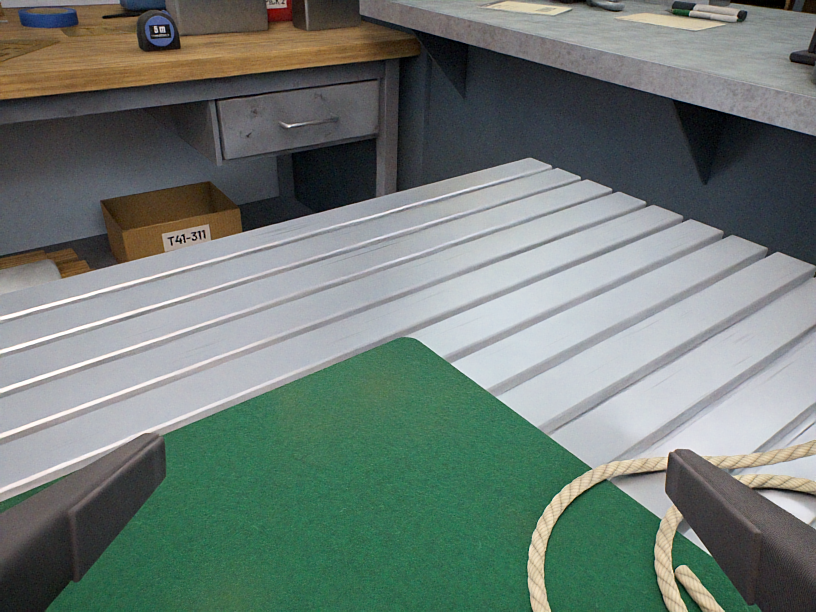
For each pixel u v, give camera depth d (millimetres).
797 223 977
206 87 1318
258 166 2185
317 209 2236
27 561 91
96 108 1219
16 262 1712
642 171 1162
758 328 561
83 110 1208
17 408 444
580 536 366
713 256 674
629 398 476
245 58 1293
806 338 570
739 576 103
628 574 347
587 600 333
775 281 633
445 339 531
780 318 576
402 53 1497
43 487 383
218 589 331
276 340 528
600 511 381
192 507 373
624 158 1184
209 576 337
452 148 1564
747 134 997
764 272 648
